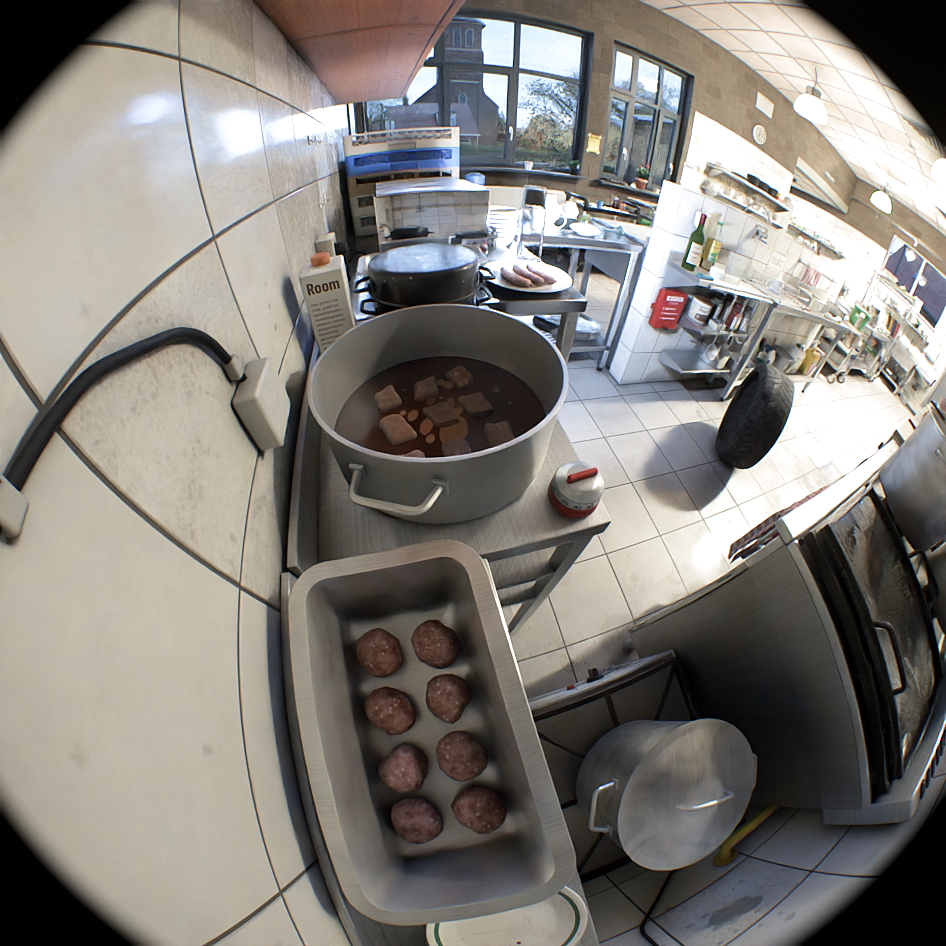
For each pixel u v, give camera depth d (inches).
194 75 3.11
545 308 32.25
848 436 73.14
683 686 23.93
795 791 9.39
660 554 50.75
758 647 17.73
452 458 12.00
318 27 7.70
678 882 9.59
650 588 47.24
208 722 5.06
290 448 15.98
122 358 4.32
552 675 40.13
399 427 17.87
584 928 4.00
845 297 140.24
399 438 17.62
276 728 7.81
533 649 42.48
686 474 61.11
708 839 8.91
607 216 126.43
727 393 73.89
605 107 80.05
